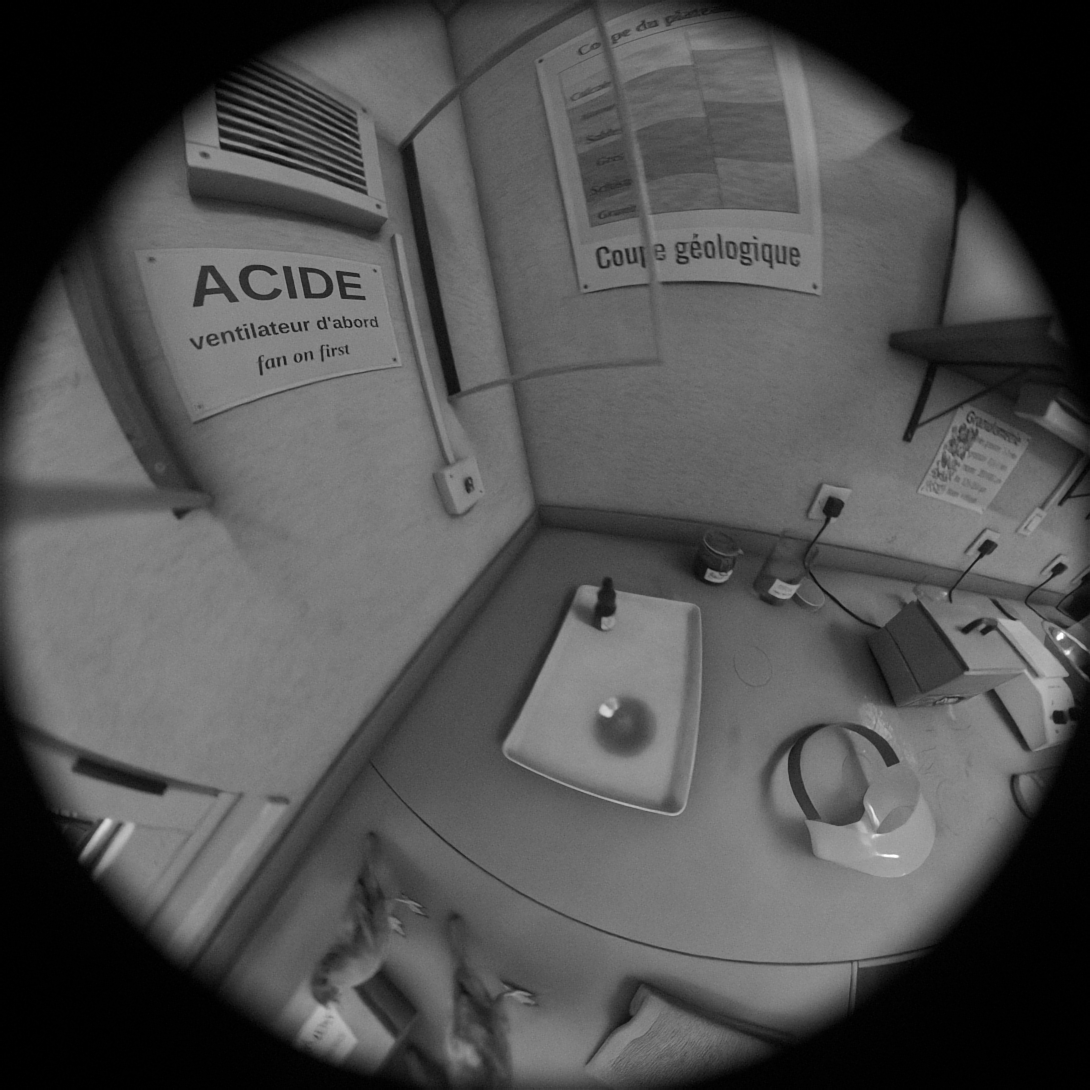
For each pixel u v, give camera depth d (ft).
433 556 1.032
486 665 1.013
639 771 0.515
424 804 0.452
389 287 0.442
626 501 1.580
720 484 1.173
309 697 0.440
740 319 0.564
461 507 1.045
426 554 0.990
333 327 0.356
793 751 0.331
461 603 1.197
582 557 1.588
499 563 1.495
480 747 0.675
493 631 1.185
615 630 1.063
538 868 0.279
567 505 1.830
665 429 1.154
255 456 0.295
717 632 0.907
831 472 0.694
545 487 1.811
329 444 0.501
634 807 0.389
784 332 0.477
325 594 0.550
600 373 1.107
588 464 1.533
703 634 0.925
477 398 1.103
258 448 0.298
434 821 0.401
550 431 1.492
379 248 0.316
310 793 0.303
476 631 1.195
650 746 0.583
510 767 0.603
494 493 1.420
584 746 0.639
